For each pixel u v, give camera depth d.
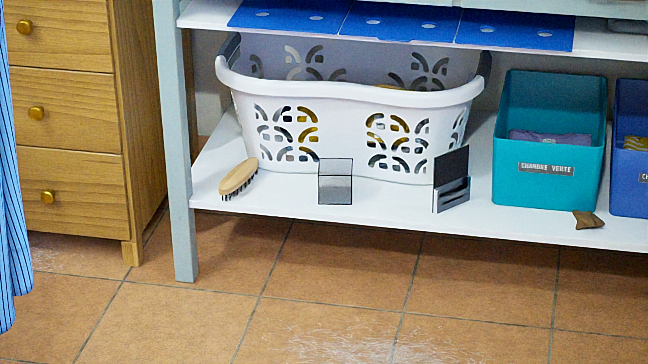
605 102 2.927
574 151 2.758
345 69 3.169
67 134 2.897
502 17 2.661
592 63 3.165
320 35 2.635
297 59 3.325
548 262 3.063
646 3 2.437
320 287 2.984
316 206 2.874
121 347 2.794
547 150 2.770
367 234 3.180
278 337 2.820
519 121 3.140
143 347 2.793
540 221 2.809
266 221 3.238
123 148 2.906
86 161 2.923
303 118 2.992
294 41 3.155
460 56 3.059
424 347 2.783
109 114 2.848
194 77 3.413
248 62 3.103
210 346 2.794
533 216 2.827
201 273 3.039
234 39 3.026
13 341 2.816
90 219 3.001
